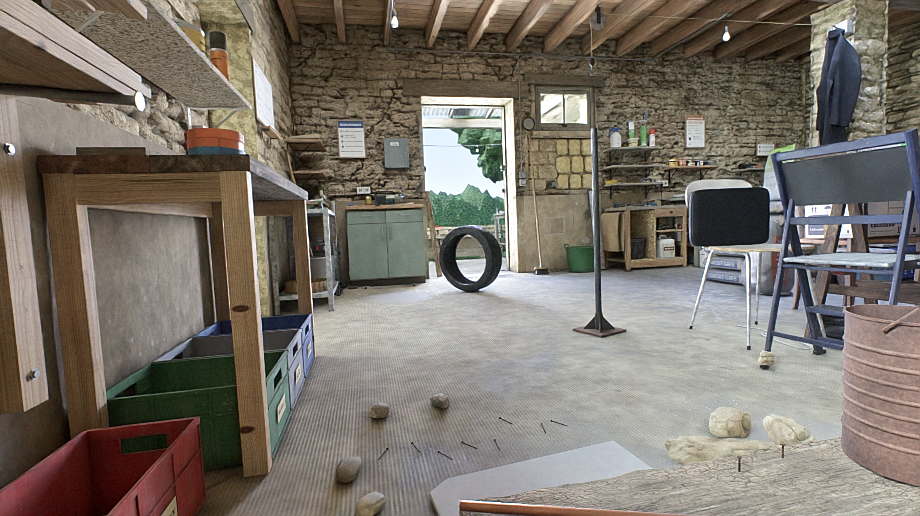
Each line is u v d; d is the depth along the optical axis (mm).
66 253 961
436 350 2107
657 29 4663
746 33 5192
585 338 2210
